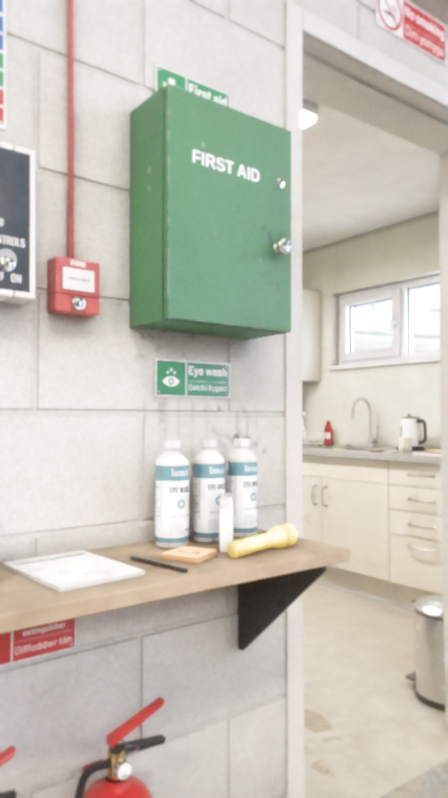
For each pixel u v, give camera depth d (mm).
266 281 1296
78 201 1202
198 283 1190
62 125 1185
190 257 1180
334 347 4873
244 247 1262
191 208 1184
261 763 1448
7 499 1106
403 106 1927
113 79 1258
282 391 1516
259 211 1289
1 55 1117
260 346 1476
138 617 1260
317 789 1889
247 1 1475
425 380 4184
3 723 1095
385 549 3715
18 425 1120
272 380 1497
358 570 3875
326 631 3261
